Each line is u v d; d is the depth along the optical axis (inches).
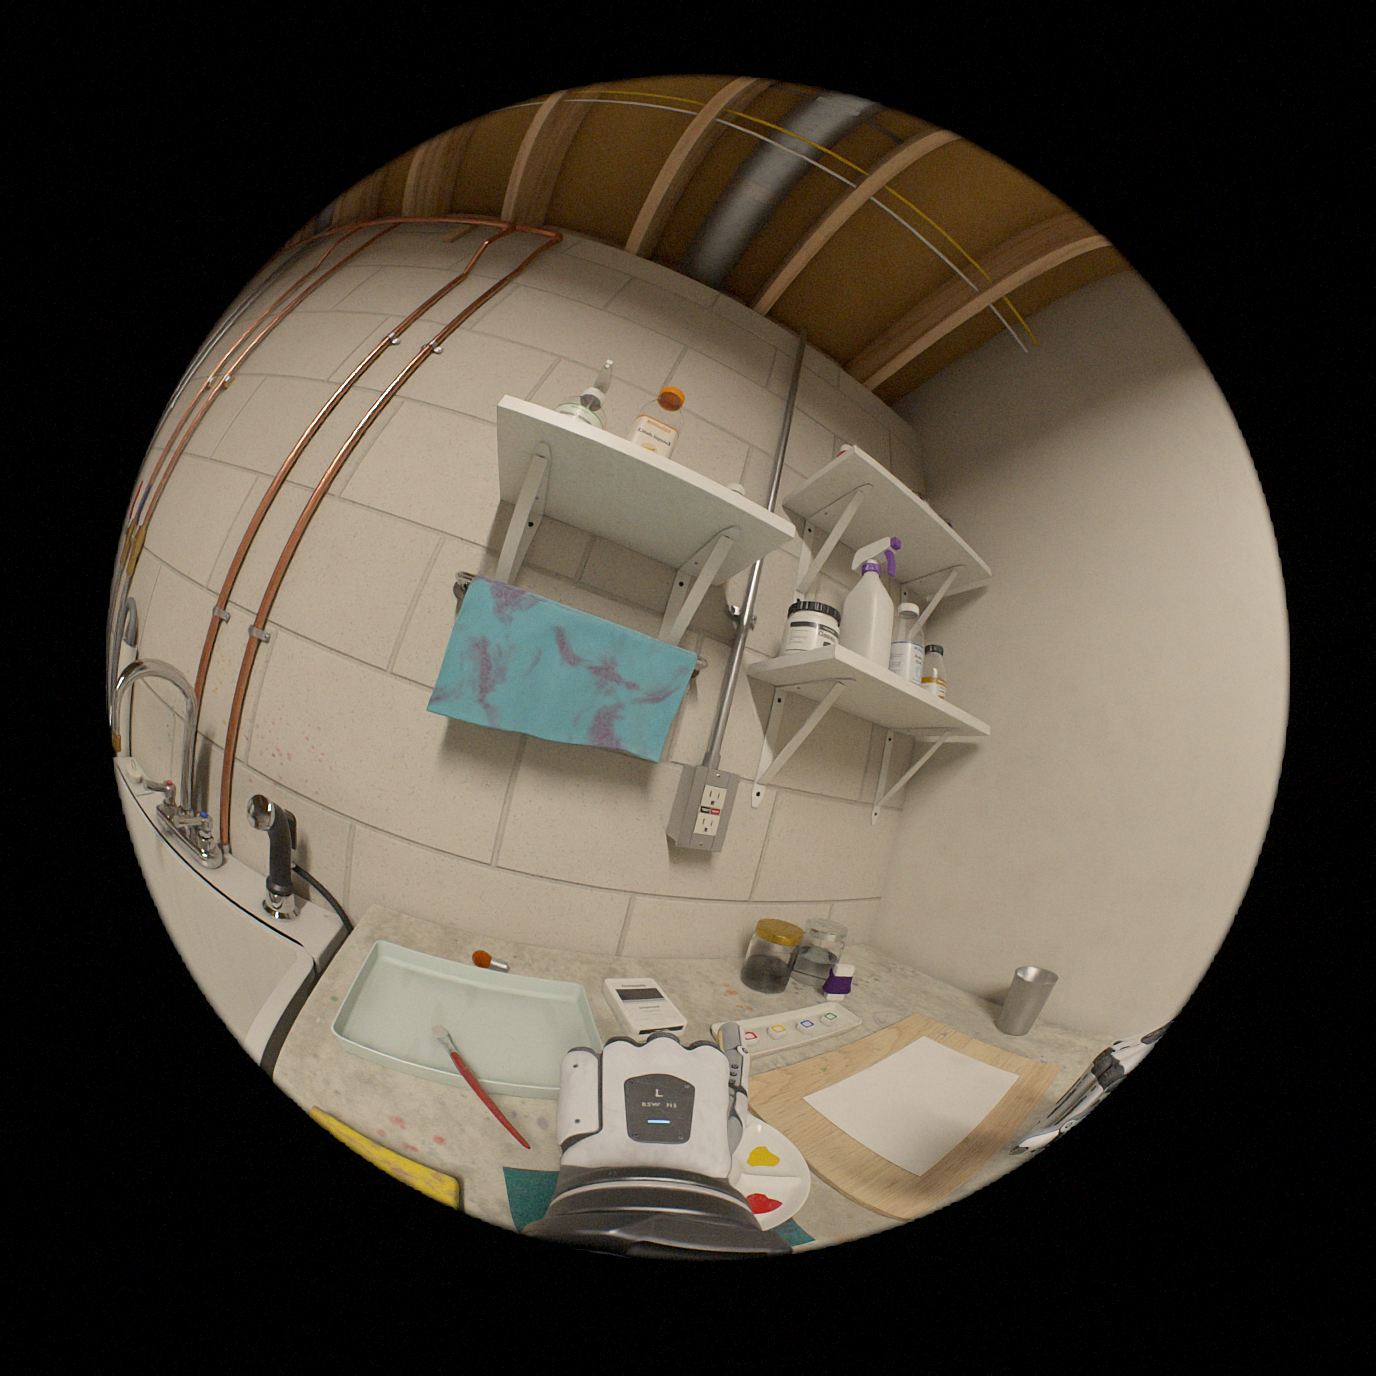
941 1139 4.52
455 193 16.98
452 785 16.71
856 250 25.39
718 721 22.00
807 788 25.40
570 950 17.77
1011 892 18.19
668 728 18.70
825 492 24.61
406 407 16.76
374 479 15.95
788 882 24.01
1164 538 12.72
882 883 27.85
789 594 26.57
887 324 33.95
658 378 24.43
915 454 38.09
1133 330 9.57
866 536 27.80
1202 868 6.13
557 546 20.34
